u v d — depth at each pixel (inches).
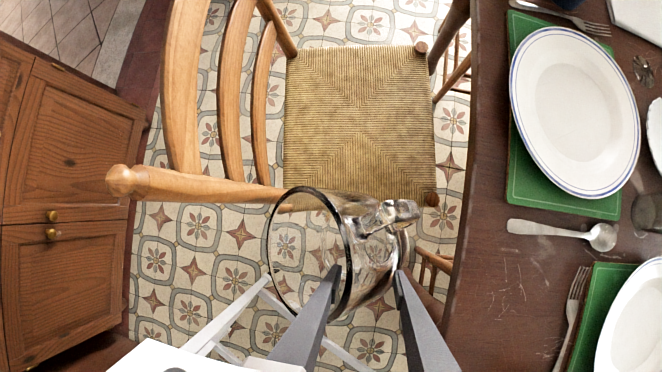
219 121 14.25
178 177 9.74
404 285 5.35
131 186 7.51
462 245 12.55
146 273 43.49
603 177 11.29
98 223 34.10
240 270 42.73
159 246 43.68
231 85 15.23
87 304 31.95
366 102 26.11
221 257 43.01
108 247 36.56
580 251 11.99
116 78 46.47
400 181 25.27
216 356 41.94
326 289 5.00
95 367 31.84
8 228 19.92
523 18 12.73
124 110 36.36
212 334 20.54
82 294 31.08
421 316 4.10
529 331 11.87
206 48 45.68
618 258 11.78
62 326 27.02
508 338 11.92
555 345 11.70
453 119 42.71
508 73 12.82
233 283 42.64
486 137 12.67
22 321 21.15
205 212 43.63
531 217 12.29
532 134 11.63
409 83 25.83
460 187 41.91
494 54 12.92
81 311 30.69
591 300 11.52
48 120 23.80
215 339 34.26
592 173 11.44
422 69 25.84
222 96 14.18
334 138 25.92
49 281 25.49
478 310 12.13
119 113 35.53
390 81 25.98
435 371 2.77
